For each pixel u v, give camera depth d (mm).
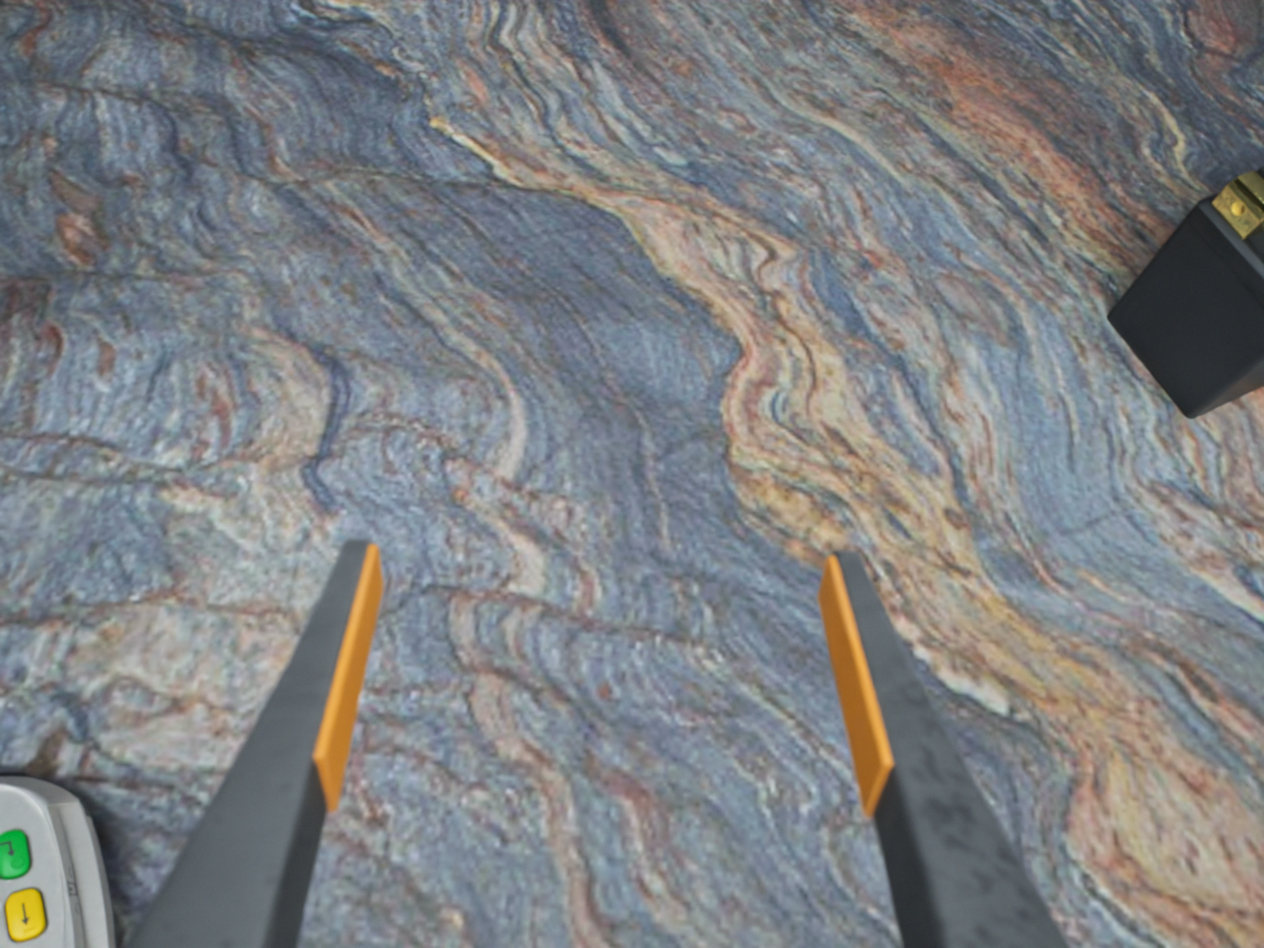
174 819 347
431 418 425
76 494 397
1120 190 514
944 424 443
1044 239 495
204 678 369
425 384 432
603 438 427
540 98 511
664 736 373
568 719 373
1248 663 404
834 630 145
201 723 362
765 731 377
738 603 398
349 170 481
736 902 349
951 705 387
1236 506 436
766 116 518
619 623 391
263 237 459
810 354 454
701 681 383
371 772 359
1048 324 472
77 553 387
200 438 412
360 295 449
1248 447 450
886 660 133
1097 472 438
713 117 515
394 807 355
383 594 389
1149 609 411
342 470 411
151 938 99
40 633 372
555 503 412
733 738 375
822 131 516
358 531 400
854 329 462
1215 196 408
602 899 346
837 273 476
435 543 400
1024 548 419
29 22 507
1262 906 362
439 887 344
